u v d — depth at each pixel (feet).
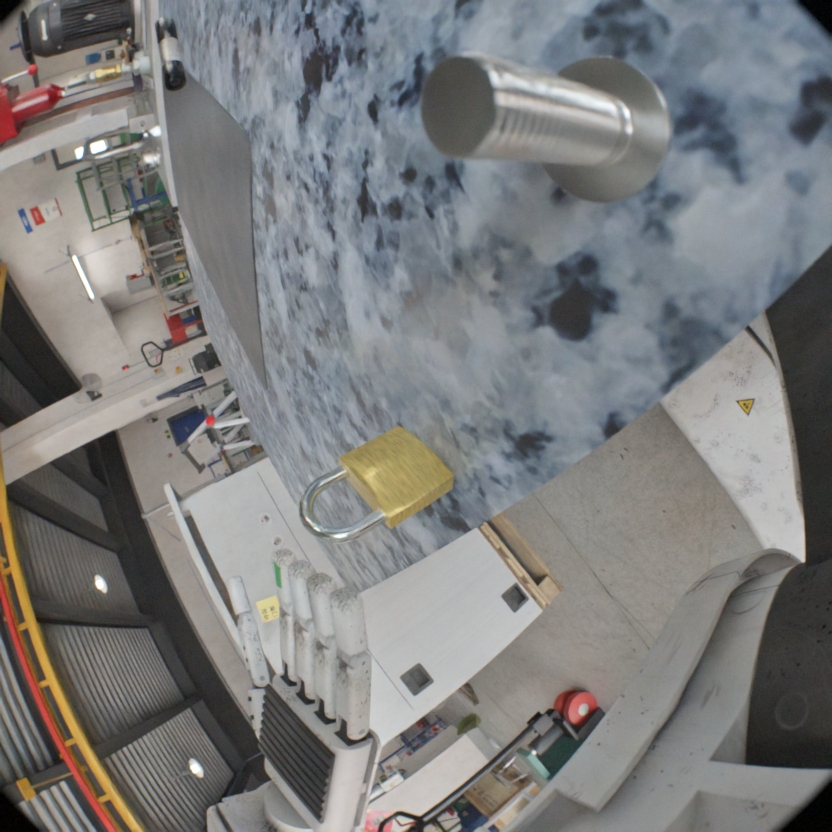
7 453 12.856
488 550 4.668
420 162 0.406
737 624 0.340
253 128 0.741
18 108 2.042
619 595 3.650
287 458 2.162
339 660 0.508
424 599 4.178
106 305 34.089
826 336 0.448
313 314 0.882
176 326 18.037
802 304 0.548
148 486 33.178
